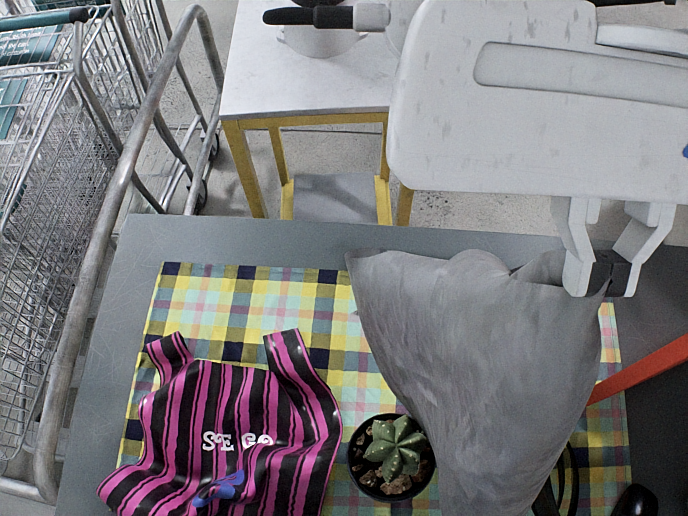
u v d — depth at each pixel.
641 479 0.585
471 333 0.307
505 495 0.327
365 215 1.488
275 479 0.557
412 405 0.468
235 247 0.759
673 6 2.578
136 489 0.533
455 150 0.171
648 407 0.631
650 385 0.646
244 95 0.857
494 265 0.333
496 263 0.348
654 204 0.183
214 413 0.632
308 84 0.866
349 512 0.583
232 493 0.535
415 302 0.385
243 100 0.851
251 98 0.853
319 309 0.710
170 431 0.584
